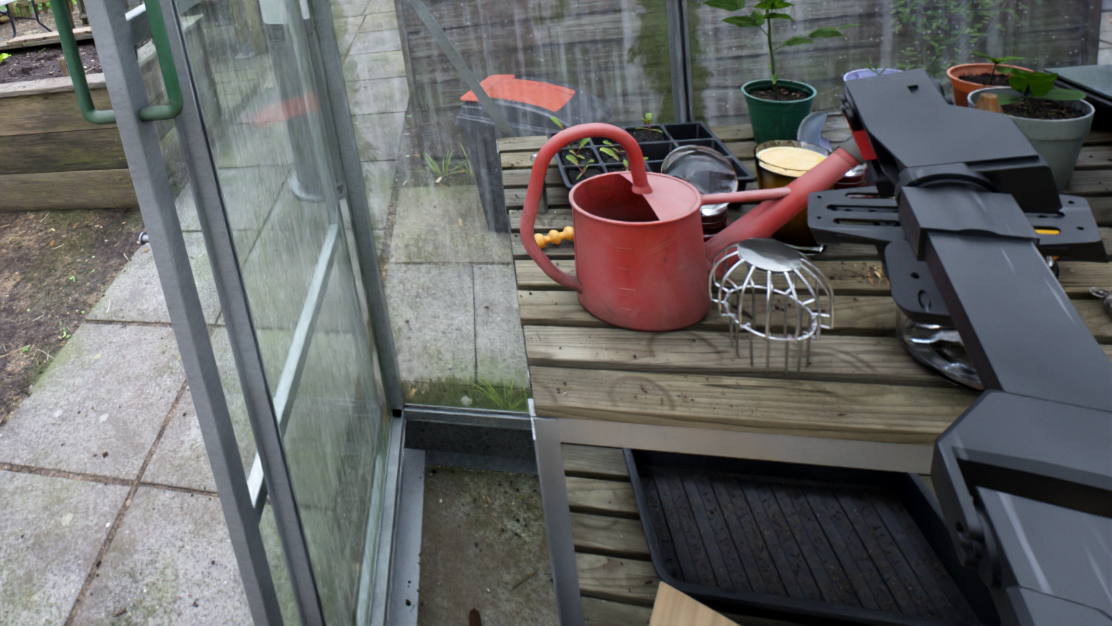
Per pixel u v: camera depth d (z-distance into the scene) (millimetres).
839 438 548
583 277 713
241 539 708
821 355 611
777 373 608
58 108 2820
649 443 602
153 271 2340
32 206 3018
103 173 2845
